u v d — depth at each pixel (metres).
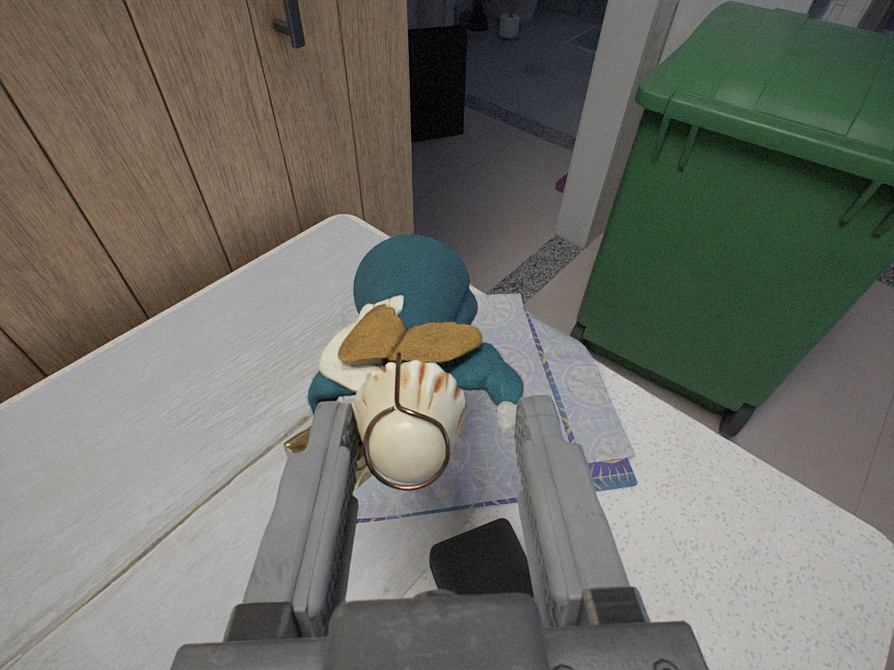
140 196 0.436
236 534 0.344
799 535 0.361
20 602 0.313
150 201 0.445
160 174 0.440
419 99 2.068
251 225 0.542
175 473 0.371
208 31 0.410
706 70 0.820
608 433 0.407
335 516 0.127
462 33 1.941
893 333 1.556
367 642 0.071
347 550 0.144
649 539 0.355
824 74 0.784
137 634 0.304
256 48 0.448
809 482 1.219
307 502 0.129
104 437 0.388
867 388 1.413
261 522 0.350
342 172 0.604
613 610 0.104
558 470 0.137
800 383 1.415
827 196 0.796
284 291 0.498
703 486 0.383
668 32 1.337
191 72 0.417
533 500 0.132
